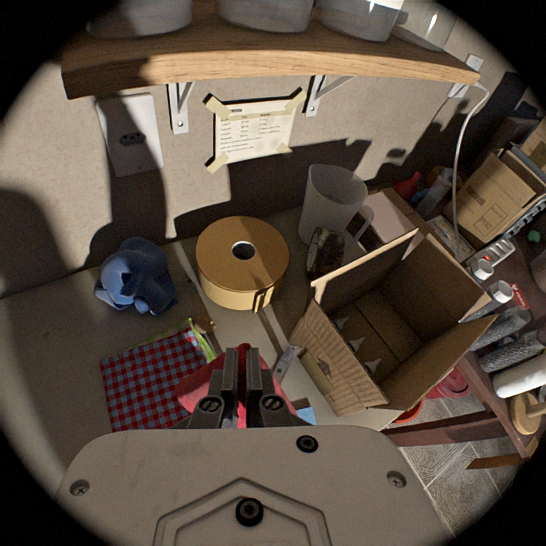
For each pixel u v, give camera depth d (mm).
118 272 443
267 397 119
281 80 418
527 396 502
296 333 452
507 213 635
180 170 464
